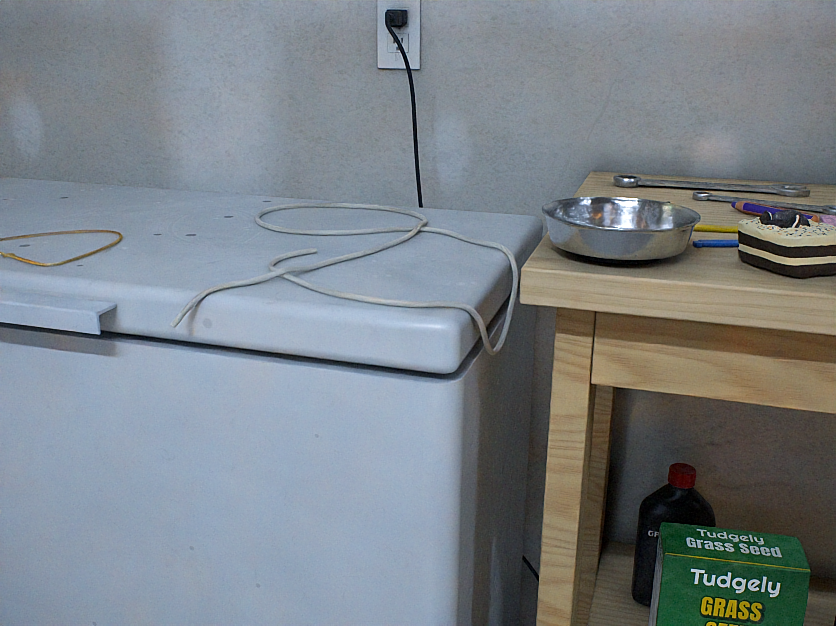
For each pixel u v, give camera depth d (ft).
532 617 5.259
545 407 4.812
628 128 4.230
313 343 2.794
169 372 3.017
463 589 3.138
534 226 3.933
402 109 4.536
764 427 4.481
